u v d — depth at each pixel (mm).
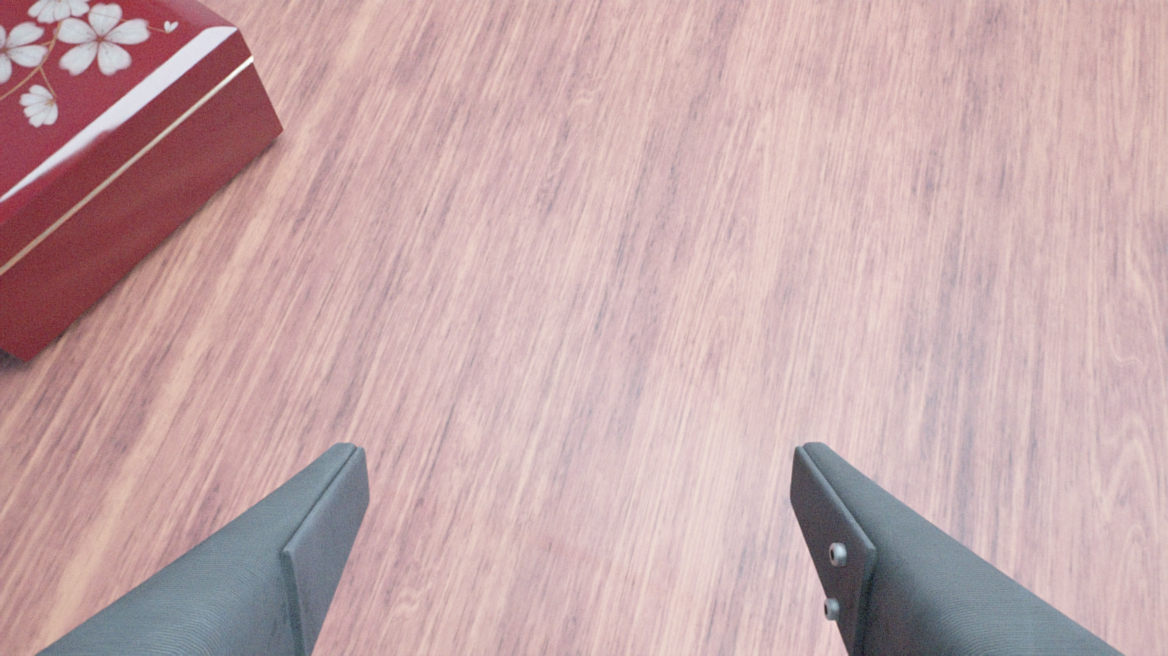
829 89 356
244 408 289
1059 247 329
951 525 283
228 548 87
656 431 292
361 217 321
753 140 344
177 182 297
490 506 279
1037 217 334
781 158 341
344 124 338
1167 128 354
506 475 284
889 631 85
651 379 300
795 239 326
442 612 265
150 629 72
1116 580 278
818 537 107
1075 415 301
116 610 75
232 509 275
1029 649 70
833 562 96
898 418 298
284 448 284
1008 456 294
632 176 334
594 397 296
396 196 326
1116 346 313
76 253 277
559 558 273
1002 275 323
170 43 272
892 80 359
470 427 290
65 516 272
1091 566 280
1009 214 334
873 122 350
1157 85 364
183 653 70
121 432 284
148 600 77
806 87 356
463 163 333
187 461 281
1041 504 287
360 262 314
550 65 355
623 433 291
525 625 265
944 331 312
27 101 260
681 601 270
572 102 347
